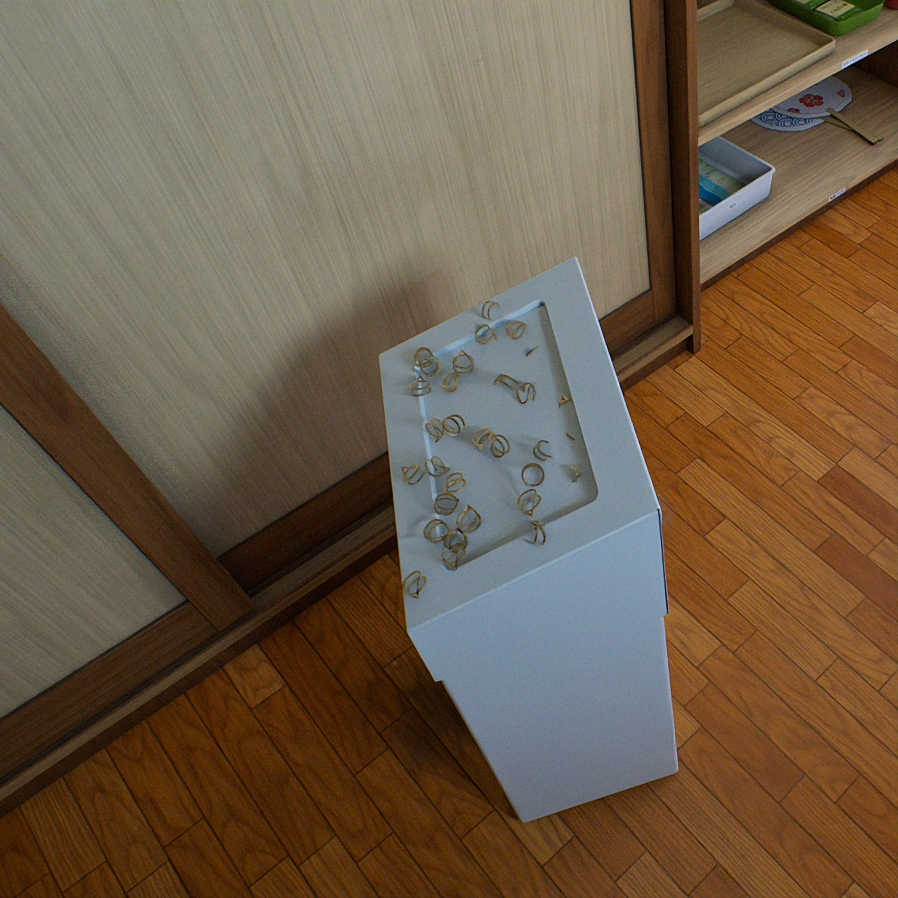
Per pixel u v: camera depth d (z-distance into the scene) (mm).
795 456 1581
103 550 1044
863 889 1145
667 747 1138
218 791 1195
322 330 1132
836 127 2087
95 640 1108
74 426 926
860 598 1408
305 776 1211
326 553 1337
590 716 993
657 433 1604
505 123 1154
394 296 1184
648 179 1408
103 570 1059
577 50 1171
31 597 1010
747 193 1834
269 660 1313
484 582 747
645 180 1404
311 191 1013
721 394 1668
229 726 1250
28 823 1163
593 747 1060
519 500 782
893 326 1798
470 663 816
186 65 847
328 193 1030
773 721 1279
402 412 890
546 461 807
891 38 1747
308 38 914
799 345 1755
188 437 1079
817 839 1181
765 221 1857
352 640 1336
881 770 1240
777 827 1189
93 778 1201
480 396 879
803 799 1213
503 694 888
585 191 1331
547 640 830
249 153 938
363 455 1310
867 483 1549
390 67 997
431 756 1233
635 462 766
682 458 1571
